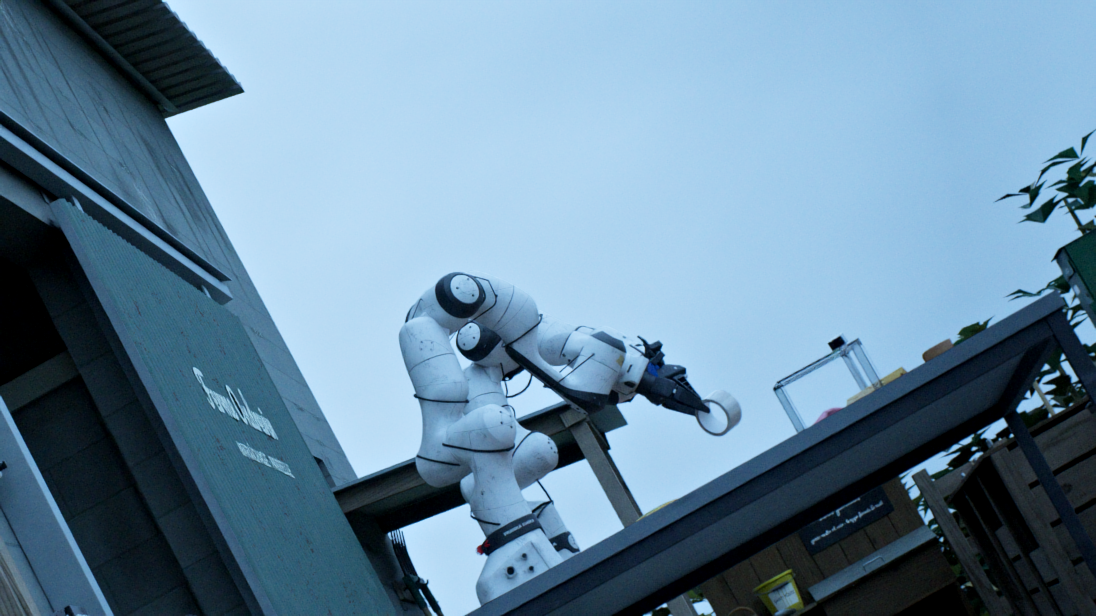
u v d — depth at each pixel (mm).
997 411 7183
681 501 5492
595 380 6410
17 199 9598
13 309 15371
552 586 5522
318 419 14763
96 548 10470
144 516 10453
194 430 9969
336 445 14928
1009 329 5403
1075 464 12149
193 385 10477
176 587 10393
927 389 5431
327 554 11515
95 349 10235
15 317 15363
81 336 10251
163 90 15351
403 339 6258
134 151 13458
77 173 10462
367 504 13316
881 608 14086
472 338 7026
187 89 15453
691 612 13006
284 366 14600
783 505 6657
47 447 10559
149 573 10419
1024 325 5398
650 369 6545
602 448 14591
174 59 14820
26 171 9818
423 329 6241
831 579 14401
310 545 11156
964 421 7175
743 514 6262
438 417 6202
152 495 10120
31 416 10591
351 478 14761
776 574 14543
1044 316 5393
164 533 10093
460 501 14748
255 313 14644
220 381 11238
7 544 6821
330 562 11500
